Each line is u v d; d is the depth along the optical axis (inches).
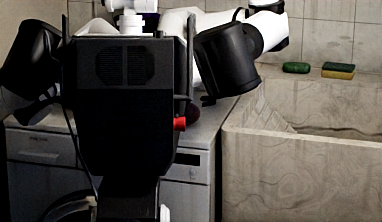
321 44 112.26
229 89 79.09
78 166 100.26
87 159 75.31
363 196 93.18
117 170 75.67
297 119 110.91
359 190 93.06
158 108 73.60
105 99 73.34
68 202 100.77
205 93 108.78
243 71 78.58
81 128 74.29
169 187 98.16
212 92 79.44
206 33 78.50
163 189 98.45
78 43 72.58
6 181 107.63
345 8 109.90
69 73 77.37
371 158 91.43
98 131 74.38
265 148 94.27
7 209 108.65
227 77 78.78
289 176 94.68
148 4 79.08
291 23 112.39
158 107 73.57
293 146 93.32
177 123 75.35
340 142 92.01
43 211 103.79
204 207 97.81
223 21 90.27
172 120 73.98
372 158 91.40
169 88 72.97
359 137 109.46
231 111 100.01
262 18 83.86
